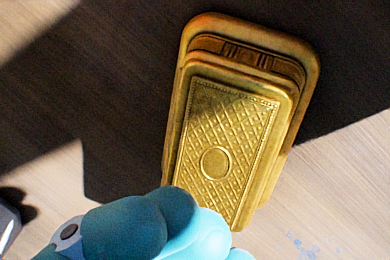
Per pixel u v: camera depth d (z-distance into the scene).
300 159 0.239
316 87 0.210
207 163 0.206
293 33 0.197
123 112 0.257
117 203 0.117
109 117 0.262
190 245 0.144
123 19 0.219
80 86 0.254
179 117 0.197
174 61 0.225
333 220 0.260
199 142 0.200
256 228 0.284
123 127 0.264
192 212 0.133
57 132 0.285
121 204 0.115
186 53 0.187
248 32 0.190
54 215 0.347
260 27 0.191
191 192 0.222
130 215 0.112
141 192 0.296
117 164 0.286
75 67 0.247
